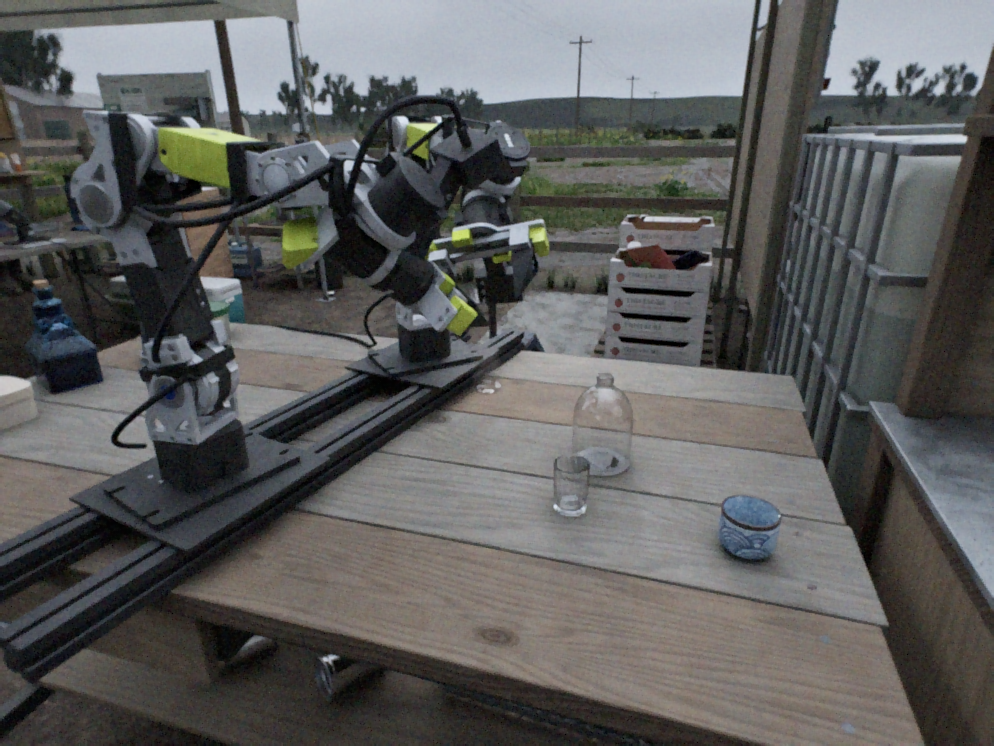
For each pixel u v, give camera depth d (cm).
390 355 109.9
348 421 97.4
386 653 55.5
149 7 431.8
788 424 94.9
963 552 59.2
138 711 111.0
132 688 115.2
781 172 184.6
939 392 83.7
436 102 54.0
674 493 77.3
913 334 85.7
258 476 72.0
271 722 108.0
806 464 83.7
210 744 132.3
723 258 445.8
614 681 51.3
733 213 415.6
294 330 142.5
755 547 63.5
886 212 96.8
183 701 112.3
